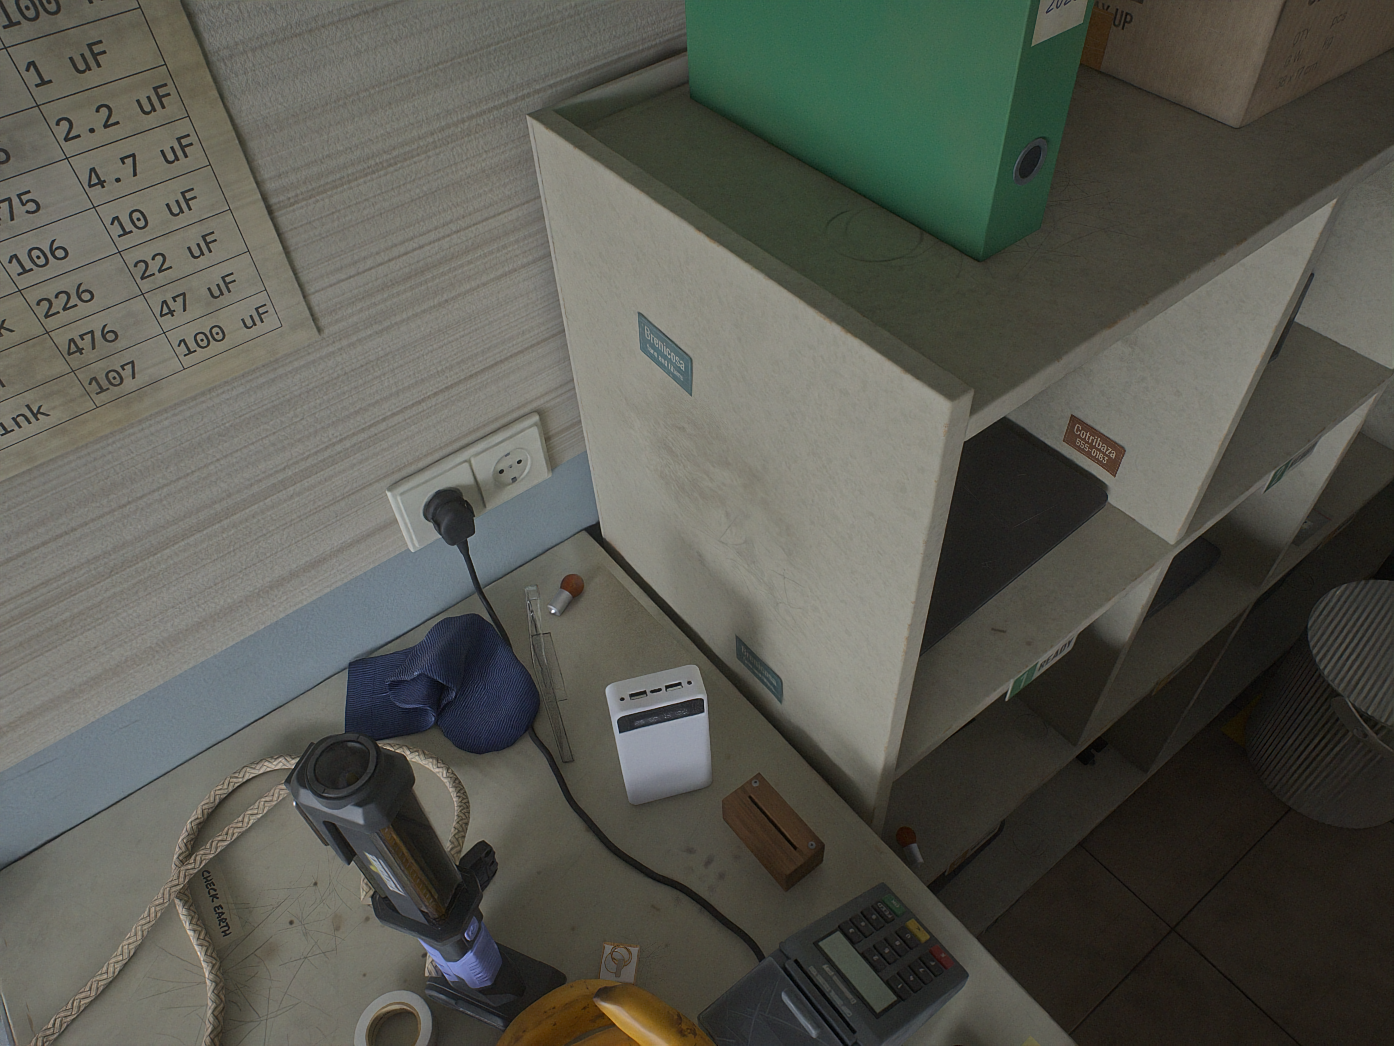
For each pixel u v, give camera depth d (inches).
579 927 30.97
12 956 31.27
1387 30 28.62
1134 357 34.20
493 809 33.67
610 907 31.32
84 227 23.46
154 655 32.04
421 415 33.01
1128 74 28.86
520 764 34.71
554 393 36.16
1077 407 37.41
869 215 25.31
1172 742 71.10
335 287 28.42
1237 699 77.07
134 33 21.83
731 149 27.78
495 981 28.22
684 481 31.86
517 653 37.74
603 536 41.45
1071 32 20.70
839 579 26.76
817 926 27.02
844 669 29.26
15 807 32.18
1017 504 37.54
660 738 30.50
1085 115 28.01
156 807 34.34
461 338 32.18
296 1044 29.18
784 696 34.09
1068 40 20.79
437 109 27.19
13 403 24.78
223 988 30.00
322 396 30.26
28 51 20.87
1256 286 29.43
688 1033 24.32
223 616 32.83
